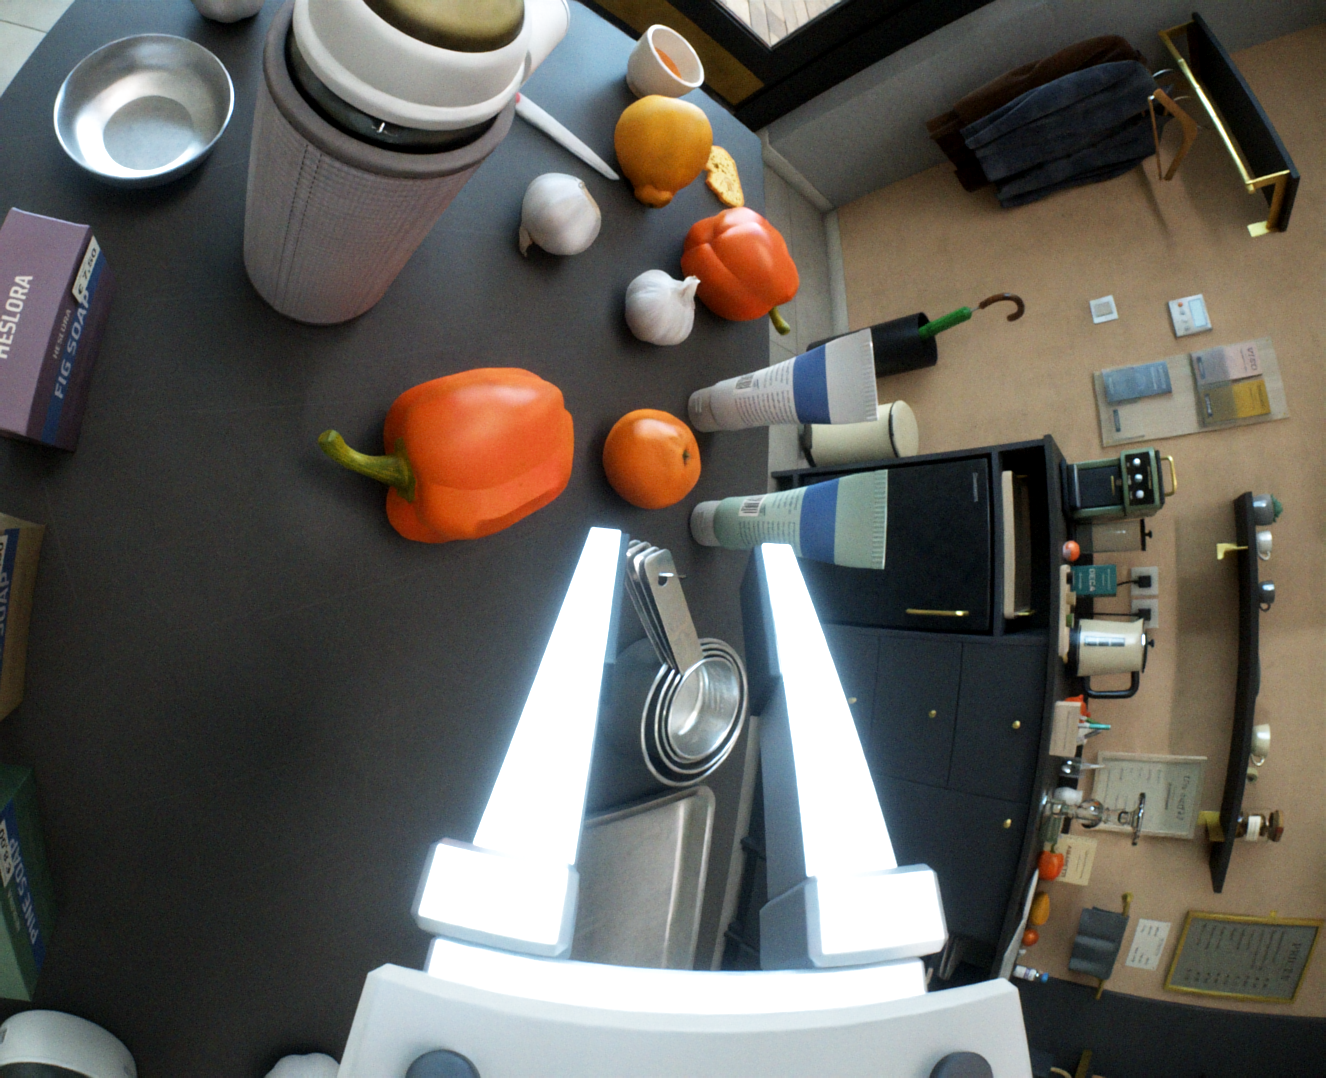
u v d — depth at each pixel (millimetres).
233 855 158
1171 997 456
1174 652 905
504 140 310
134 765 144
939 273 1822
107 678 147
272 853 168
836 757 65
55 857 109
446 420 188
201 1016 117
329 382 229
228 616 184
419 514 204
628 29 1665
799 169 2105
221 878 151
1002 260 1608
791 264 354
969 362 1665
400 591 234
